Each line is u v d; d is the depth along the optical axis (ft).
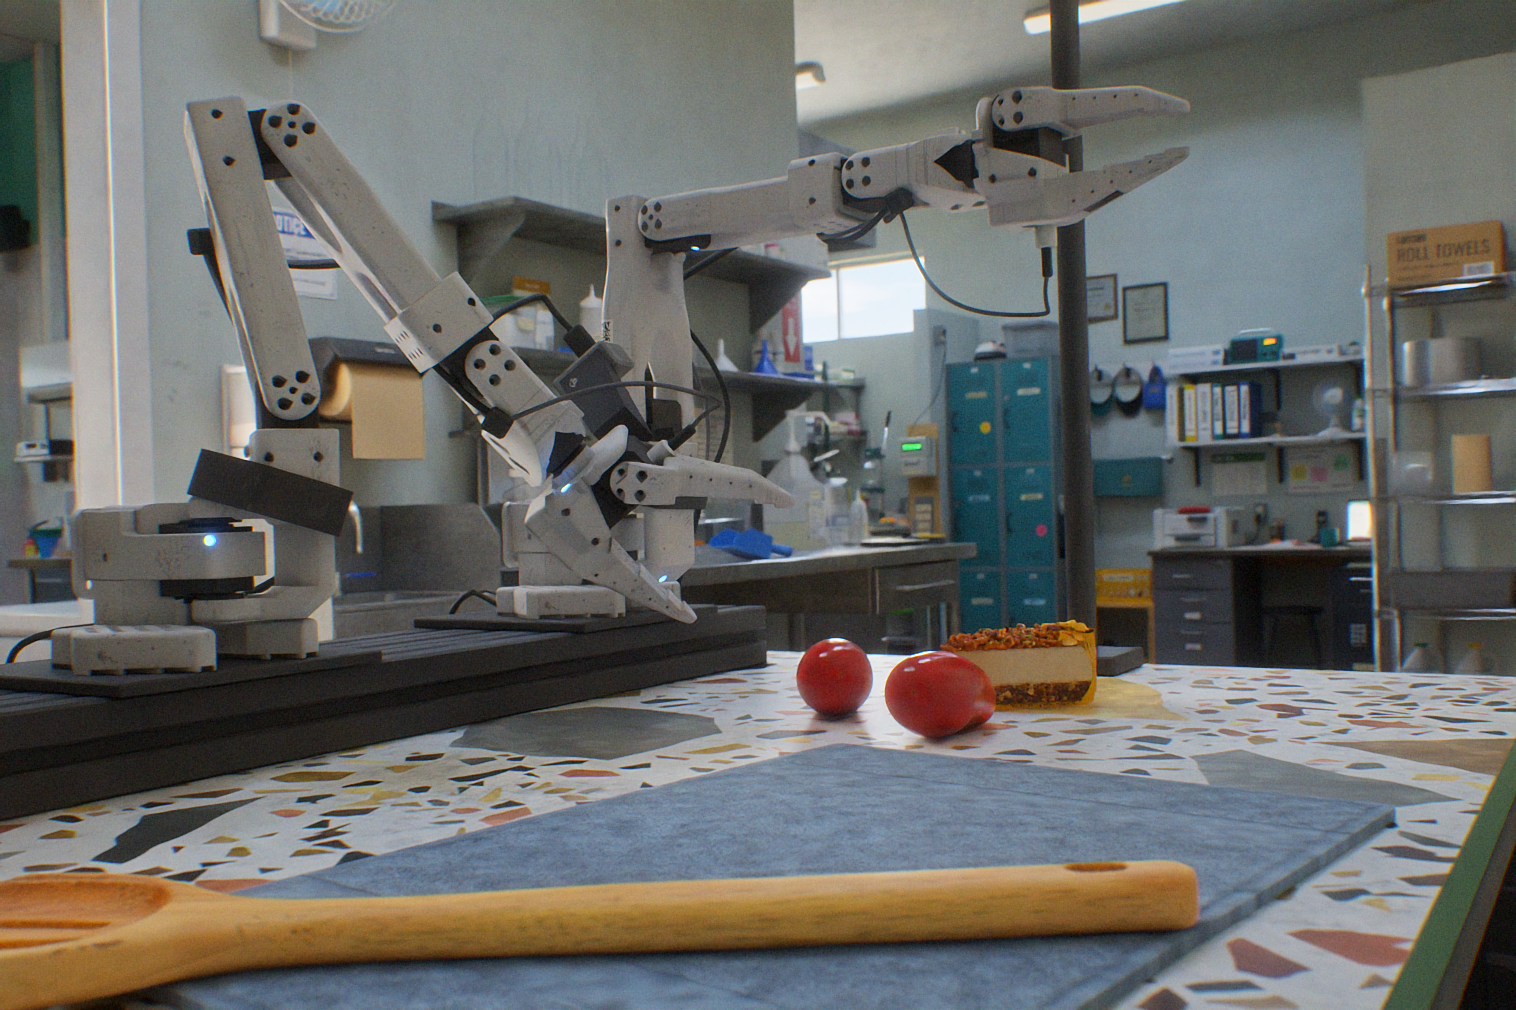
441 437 10.844
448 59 10.998
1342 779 1.725
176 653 1.921
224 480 2.006
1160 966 1.044
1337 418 22.990
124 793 1.843
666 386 2.163
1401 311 17.489
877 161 2.399
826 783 1.725
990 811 1.542
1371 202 17.661
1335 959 1.062
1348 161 23.264
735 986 1.001
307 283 9.821
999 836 1.426
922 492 25.375
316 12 9.952
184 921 1.054
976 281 27.067
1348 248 23.289
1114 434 25.586
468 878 1.321
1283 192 23.853
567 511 2.228
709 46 13.926
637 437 2.326
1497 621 16.953
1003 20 22.763
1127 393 25.436
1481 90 16.947
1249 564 23.511
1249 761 1.859
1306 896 1.230
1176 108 2.190
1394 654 17.605
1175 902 1.084
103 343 8.651
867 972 1.022
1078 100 2.257
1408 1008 1.064
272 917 1.069
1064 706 2.402
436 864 1.378
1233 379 24.376
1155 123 25.061
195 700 1.935
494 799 1.755
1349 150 23.253
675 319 2.801
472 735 2.275
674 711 2.480
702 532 13.306
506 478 11.057
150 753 1.877
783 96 15.037
